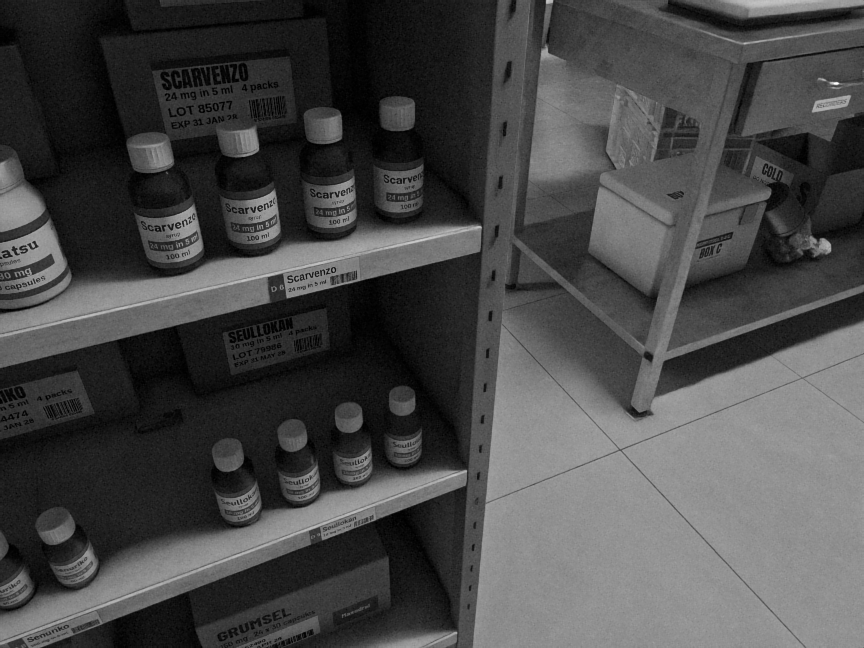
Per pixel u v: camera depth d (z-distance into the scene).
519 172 1.855
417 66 0.700
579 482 1.484
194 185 0.691
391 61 0.758
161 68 0.688
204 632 0.922
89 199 0.662
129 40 0.663
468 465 0.832
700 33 1.171
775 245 1.818
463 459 0.840
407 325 0.943
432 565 1.146
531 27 1.631
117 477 0.816
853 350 1.873
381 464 0.838
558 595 1.266
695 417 1.652
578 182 2.735
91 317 0.509
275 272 0.561
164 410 0.910
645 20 1.278
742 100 1.210
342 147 0.776
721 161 2.408
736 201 1.644
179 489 0.803
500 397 1.702
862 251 1.915
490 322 0.707
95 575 0.710
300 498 0.773
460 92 0.630
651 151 2.447
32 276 0.502
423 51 0.679
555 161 2.904
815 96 1.258
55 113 0.733
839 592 1.278
